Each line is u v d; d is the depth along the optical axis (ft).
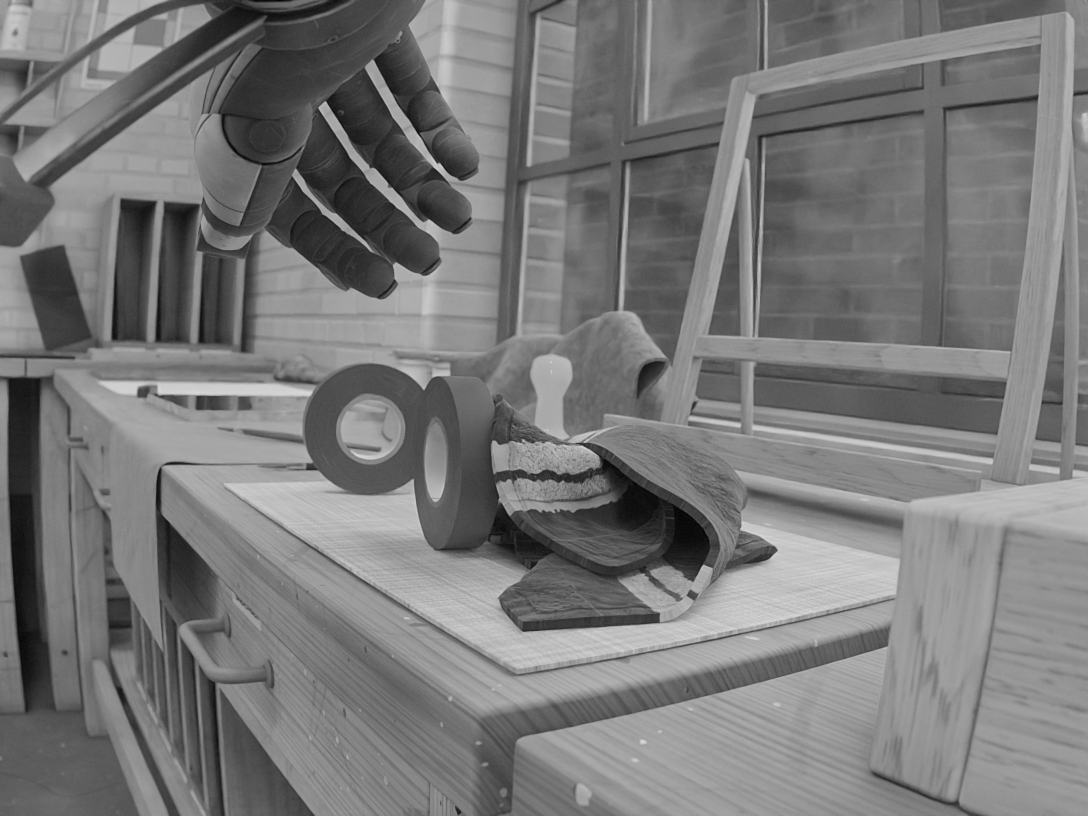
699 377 4.353
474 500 1.415
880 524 1.978
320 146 1.374
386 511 1.828
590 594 1.211
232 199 1.121
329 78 0.914
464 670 0.983
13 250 8.123
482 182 5.763
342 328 6.756
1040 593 0.613
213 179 1.092
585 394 3.355
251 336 8.857
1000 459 1.895
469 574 1.374
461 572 1.383
